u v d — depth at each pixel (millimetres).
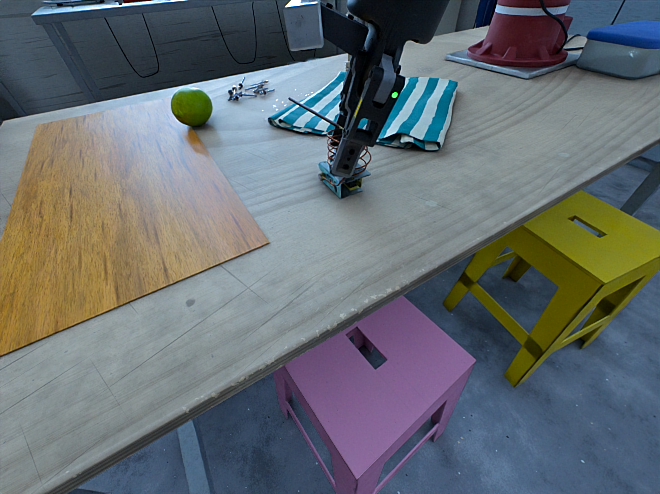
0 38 1697
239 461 765
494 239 285
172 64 2183
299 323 214
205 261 261
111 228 299
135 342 209
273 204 320
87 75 1845
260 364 194
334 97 529
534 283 1130
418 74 639
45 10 1444
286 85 621
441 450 764
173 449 790
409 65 693
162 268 257
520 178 337
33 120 534
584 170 343
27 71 1827
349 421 423
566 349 941
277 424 822
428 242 269
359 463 388
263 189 342
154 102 572
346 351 499
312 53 2665
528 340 777
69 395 184
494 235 278
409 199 317
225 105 549
